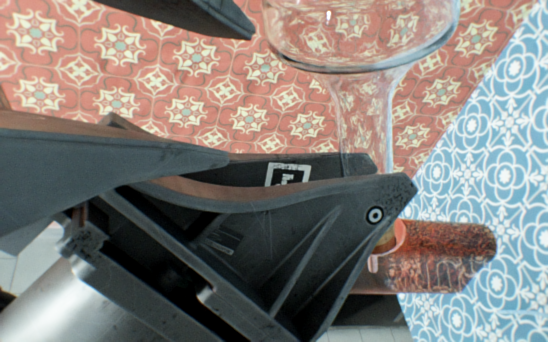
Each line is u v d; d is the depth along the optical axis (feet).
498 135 1.649
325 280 0.650
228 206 0.526
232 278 0.564
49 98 1.521
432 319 1.901
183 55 1.481
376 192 0.642
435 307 1.889
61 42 1.394
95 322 0.549
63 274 0.577
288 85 1.622
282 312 0.637
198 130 1.704
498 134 1.649
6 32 1.351
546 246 1.440
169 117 1.643
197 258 0.514
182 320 0.540
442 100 1.784
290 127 1.761
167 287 0.555
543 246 1.449
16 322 0.573
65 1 1.313
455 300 1.786
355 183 0.622
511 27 1.599
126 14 1.363
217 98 1.616
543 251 1.448
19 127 0.193
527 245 1.503
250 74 1.567
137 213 0.477
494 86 1.685
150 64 1.486
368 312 4.702
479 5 1.520
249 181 0.706
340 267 0.651
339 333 4.545
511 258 1.557
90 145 0.213
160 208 0.542
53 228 1.812
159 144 0.254
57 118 0.288
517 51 1.603
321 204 0.616
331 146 1.867
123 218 0.537
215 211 0.519
